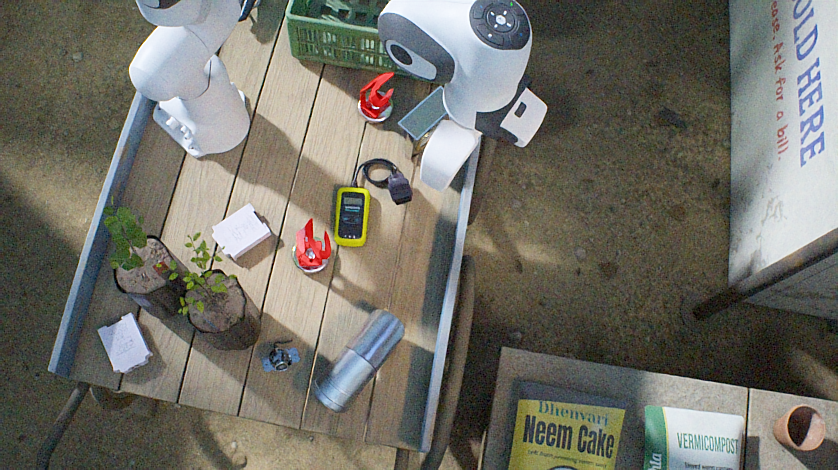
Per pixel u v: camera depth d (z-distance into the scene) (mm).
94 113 2379
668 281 2358
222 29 1243
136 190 1507
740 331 2328
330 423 1394
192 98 1339
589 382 1744
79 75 2422
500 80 793
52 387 2087
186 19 1122
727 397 1759
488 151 1859
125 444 2058
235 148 1555
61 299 2174
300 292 1470
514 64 773
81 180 2302
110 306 1426
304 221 1517
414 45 789
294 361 1424
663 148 2516
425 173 952
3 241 2216
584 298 2317
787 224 2029
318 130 1584
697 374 2270
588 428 1621
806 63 2048
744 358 2300
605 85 2576
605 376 1752
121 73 2435
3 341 2116
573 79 2572
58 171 2305
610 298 2325
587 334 2282
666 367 2268
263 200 1523
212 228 1496
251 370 1413
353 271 1492
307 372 1421
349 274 1489
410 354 1449
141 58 1182
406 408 1416
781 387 2278
